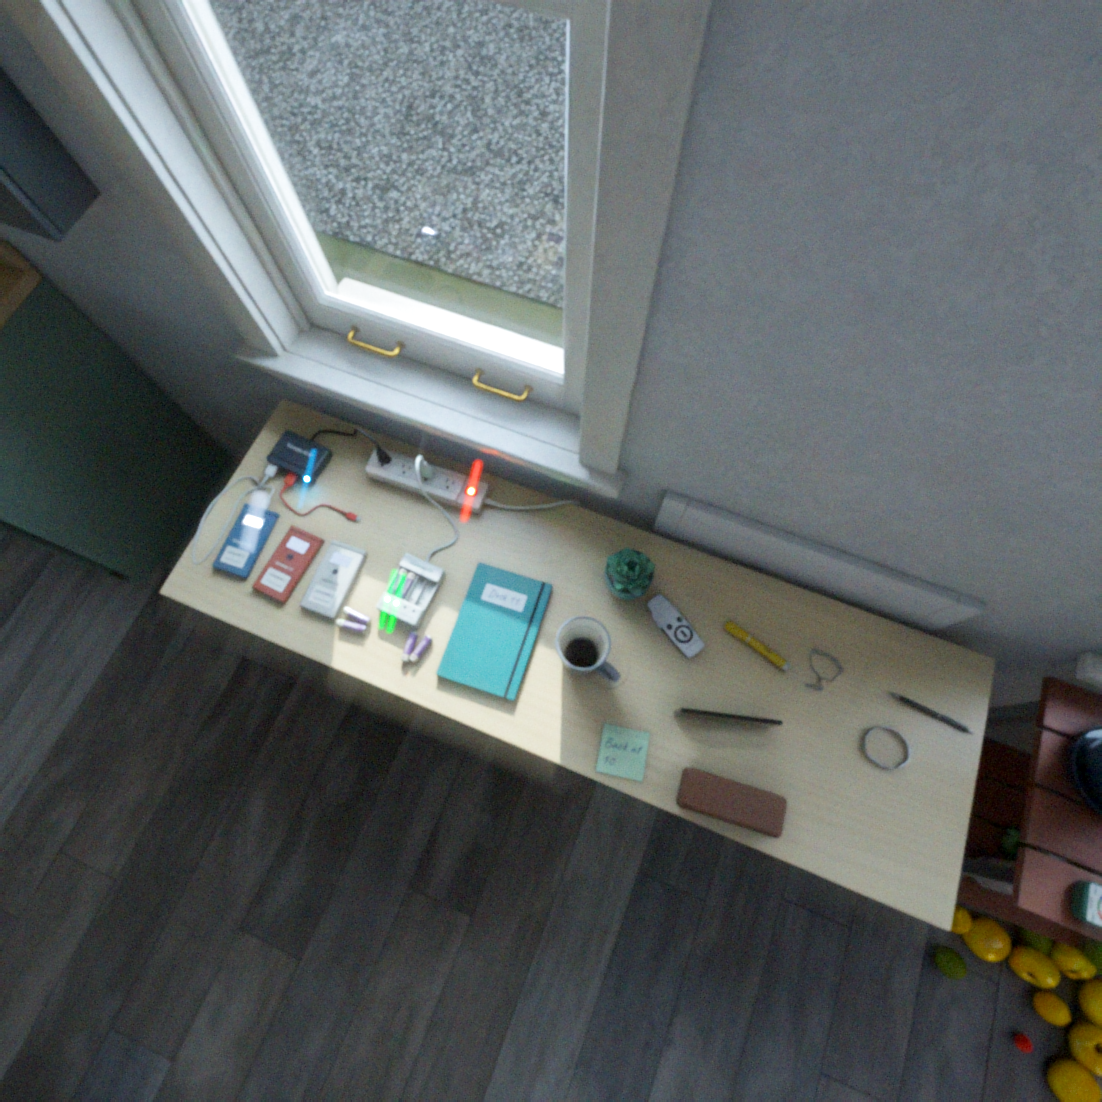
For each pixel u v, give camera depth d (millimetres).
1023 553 804
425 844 1632
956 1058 1465
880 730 1006
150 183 784
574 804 1661
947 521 805
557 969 1534
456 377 1081
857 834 955
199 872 1617
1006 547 806
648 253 581
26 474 1334
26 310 1216
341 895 1595
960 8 358
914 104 409
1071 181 414
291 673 1787
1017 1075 1452
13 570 1903
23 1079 1473
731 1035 1485
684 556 1109
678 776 986
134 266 1041
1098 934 898
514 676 1029
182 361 1354
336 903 1589
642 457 960
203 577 1107
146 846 1639
